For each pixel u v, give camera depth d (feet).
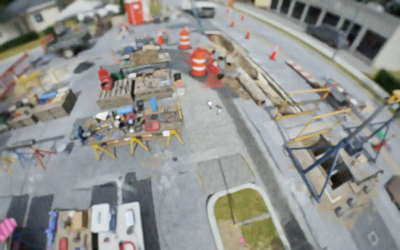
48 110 12.503
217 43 36.426
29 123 12.536
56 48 21.478
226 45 33.467
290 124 14.326
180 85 15.711
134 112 10.355
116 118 10.320
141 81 15.700
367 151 12.062
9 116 12.765
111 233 6.042
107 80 13.859
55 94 13.283
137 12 33.824
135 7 32.571
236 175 10.569
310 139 15.476
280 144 12.847
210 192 9.618
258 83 21.510
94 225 5.462
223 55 22.124
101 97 13.799
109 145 10.878
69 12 26.558
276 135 13.456
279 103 18.975
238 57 27.946
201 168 11.092
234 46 29.372
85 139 9.002
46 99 13.307
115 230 6.158
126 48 22.858
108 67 15.895
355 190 9.871
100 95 14.087
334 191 10.055
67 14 26.677
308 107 16.525
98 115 9.750
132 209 6.898
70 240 5.348
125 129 9.482
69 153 11.065
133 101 15.249
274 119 14.514
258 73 22.337
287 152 12.231
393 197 8.919
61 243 5.158
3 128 11.781
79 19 39.463
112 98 13.974
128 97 14.508
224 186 9.919
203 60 17.675
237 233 8.041
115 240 5.868
